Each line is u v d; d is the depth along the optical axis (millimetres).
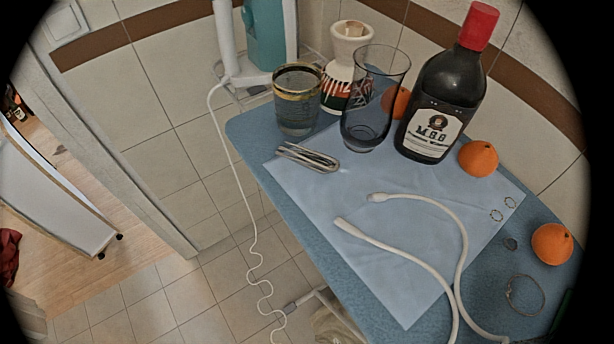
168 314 1139
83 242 1118
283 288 1193
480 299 296
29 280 1212
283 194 386
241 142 444
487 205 365
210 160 879
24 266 1254
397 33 525
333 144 435
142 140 682
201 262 1269
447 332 280
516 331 272
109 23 449
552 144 360
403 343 277
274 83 381
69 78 475
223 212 1154
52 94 469
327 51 759
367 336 286
